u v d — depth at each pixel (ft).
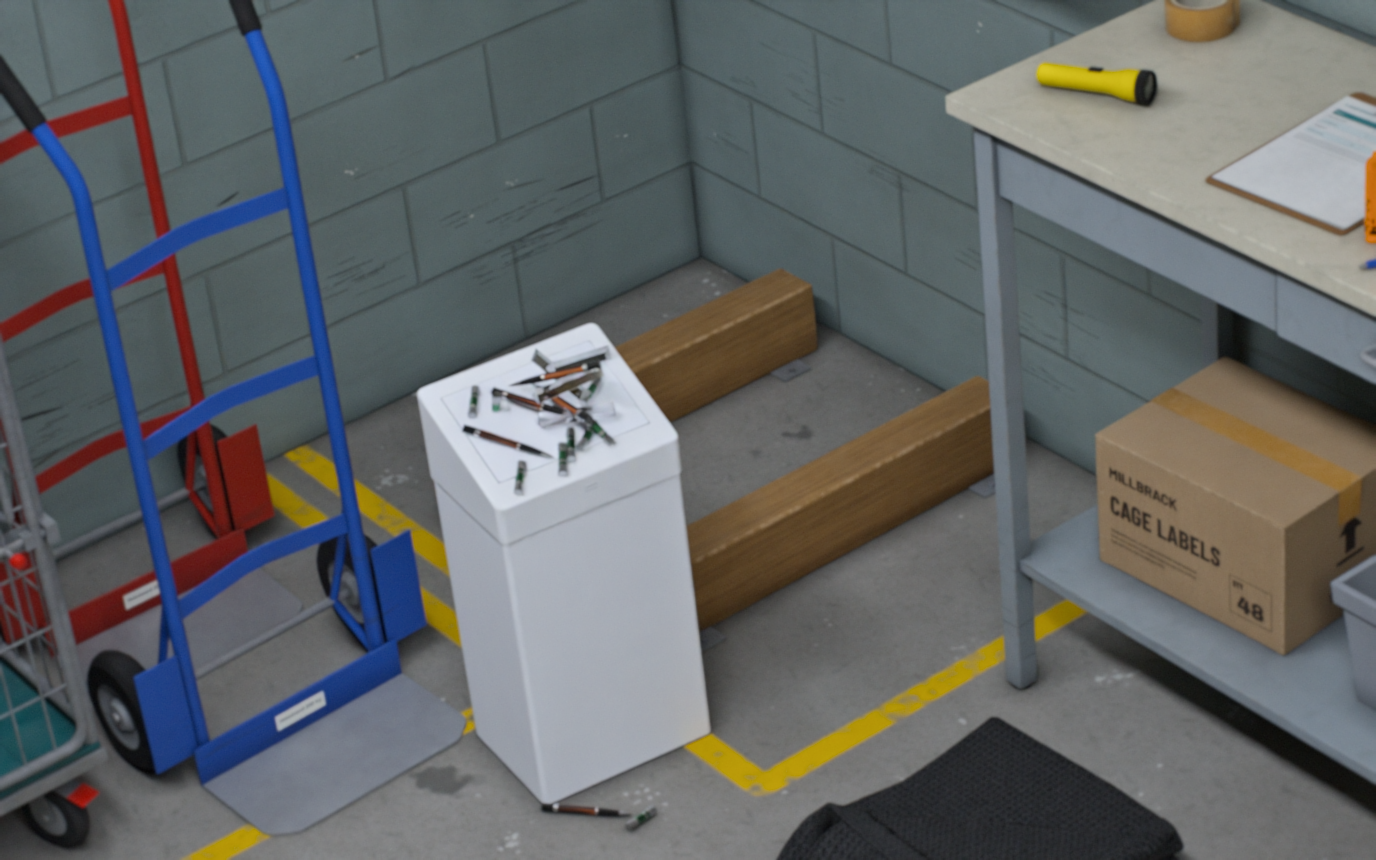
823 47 18.481
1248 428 15.553
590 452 15.436
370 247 18.841
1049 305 17.752
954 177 17.979
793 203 19.380
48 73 17.087
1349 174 13.844
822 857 15.087
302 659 17.326
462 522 15.681
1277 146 14.104
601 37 19.301
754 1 18.848
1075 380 17.837
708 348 18.863
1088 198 14.496
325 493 18.641
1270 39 14.994
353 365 19.091
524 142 19.246
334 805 16.239
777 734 16.416
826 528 17.476
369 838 16.030
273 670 17.268
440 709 16.817
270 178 18.226
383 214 18.809
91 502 18.303
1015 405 15.640
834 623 17.149
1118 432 15.632
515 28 18.884
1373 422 15.984
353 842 16.015
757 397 19.053
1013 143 14.549
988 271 15.270
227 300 18.360
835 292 19.404
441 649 17.285
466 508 15.526
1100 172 14.134
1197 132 14.312
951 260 18.321
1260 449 15.395
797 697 16.653
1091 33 15.206
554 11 19.012
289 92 18.084
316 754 16.598
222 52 17.711
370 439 19.073
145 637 17.592
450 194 19.054
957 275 18.333
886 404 18.860
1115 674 16.555
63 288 16.871
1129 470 15.556
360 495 18.587
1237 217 13.662
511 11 18.819
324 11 18.022
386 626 16.955
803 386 19.105
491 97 18.968
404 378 19.363
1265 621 15.243
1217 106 14.496
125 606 17.697
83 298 16.961
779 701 16.640
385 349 19.192
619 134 19.671
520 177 19.328
